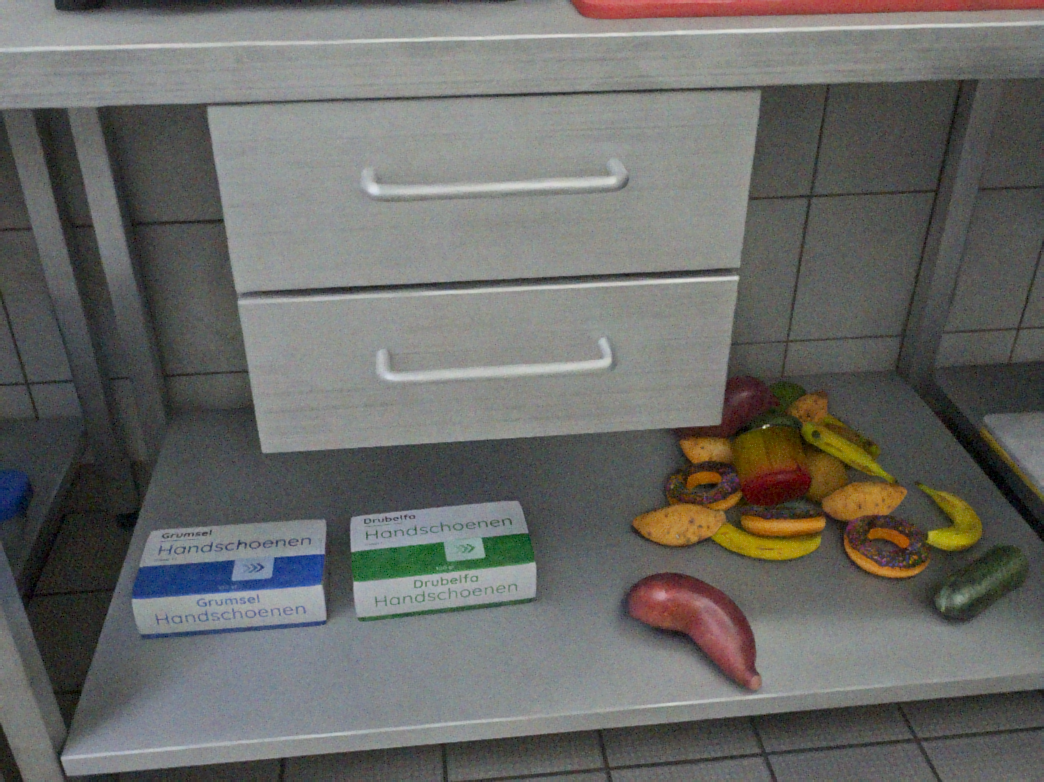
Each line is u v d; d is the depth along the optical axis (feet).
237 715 3.539
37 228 4.498
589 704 3.580
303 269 2.531
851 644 3.823
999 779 4.089
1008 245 5.322
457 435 2.843
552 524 4.427
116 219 4.516
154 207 4.714
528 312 2.664
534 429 2.861
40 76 2.189
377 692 3.627
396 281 2.576
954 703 4.420
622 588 4.083
